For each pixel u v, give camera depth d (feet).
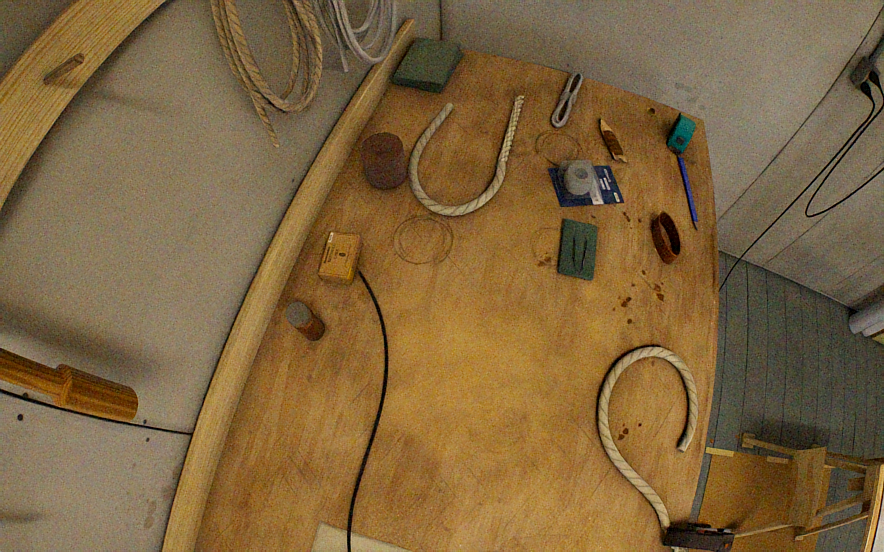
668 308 2.000
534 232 2.190
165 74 0.965
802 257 4.435
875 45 1.484
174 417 1.445
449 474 1.726
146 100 0.934
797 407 4.219
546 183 2.317
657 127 2.522
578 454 1.737
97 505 0.965
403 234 2.202
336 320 2.024
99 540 0.948
